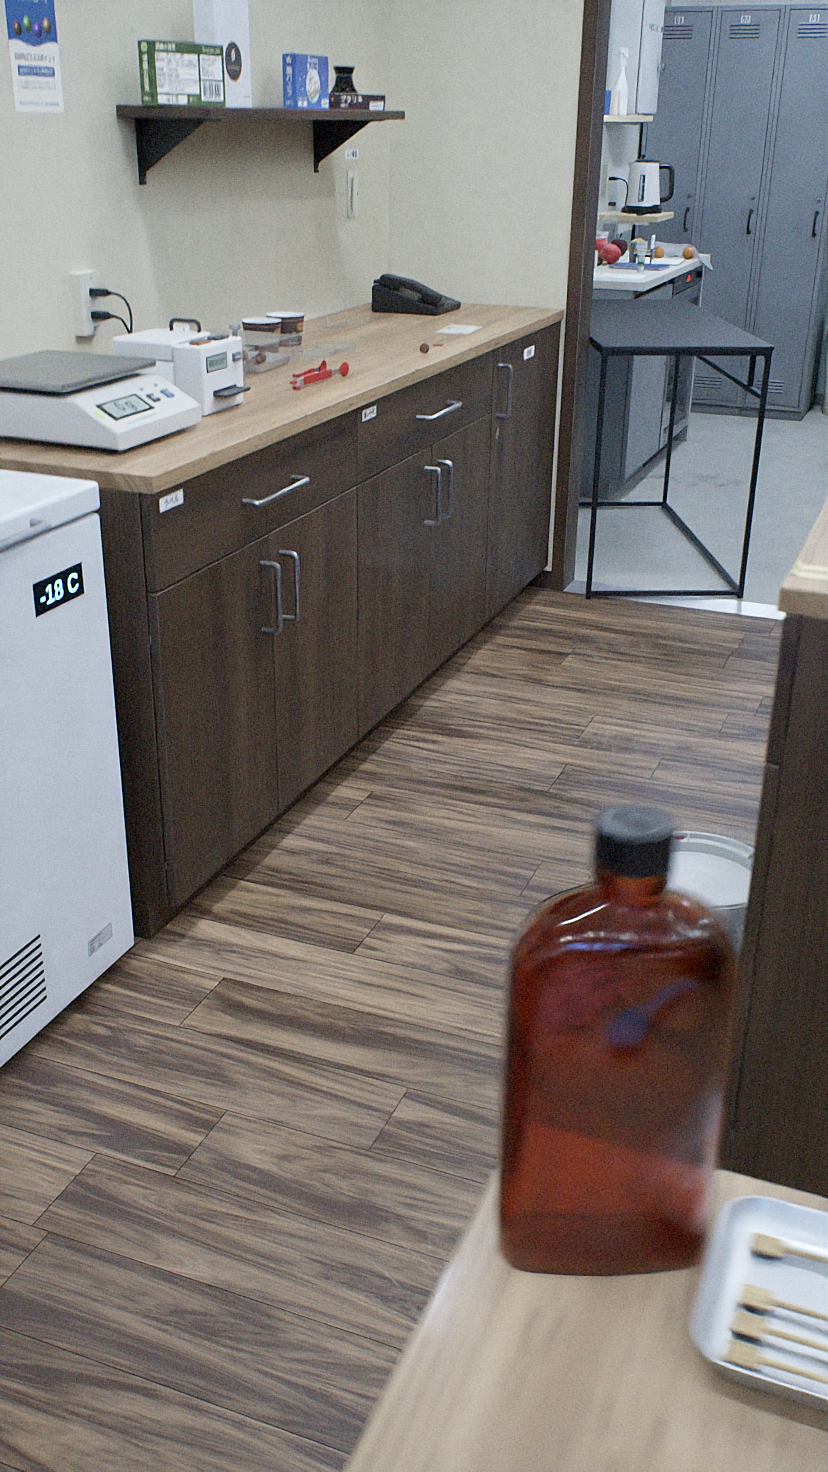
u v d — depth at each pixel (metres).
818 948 1.647
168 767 2.328
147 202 2.961
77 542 2.066
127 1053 2.193
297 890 2.658
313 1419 1.589
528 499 4.022
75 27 2.653
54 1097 2.094
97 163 2.780
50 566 2.014
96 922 2.291
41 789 2.084
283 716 2.714
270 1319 1.718
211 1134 2.023
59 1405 1.603
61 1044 2.212
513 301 4.078
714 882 2.277
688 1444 0.531
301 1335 1.696
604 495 5.401
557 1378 0.557
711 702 3.545
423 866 2.750
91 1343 1.682
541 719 3.430
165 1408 1.600
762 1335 0.570
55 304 2.727
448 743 3.290
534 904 2.624
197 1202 1.898
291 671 2.715
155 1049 2.203
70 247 2.742
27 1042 2.216
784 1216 0.626
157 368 2.525
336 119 3.232
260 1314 1.724
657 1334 0.577
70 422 2.232
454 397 3.313
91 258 2.811
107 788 2.254
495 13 3.804
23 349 2.658
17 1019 2.126
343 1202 1.901
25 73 2.541
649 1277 0.605
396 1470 0.519
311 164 3.618
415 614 3.307
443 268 4.119
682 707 3.512
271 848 2.808
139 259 2.967
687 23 6.373
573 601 4.269
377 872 2.726
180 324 3.157
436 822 2.922
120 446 2.219
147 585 2.202
